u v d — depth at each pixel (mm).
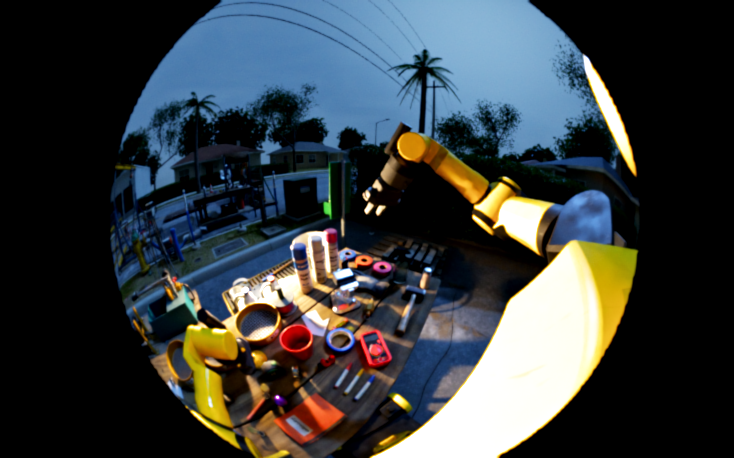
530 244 201
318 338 513
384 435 376
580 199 95
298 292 731
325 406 261
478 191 353
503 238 308
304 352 389
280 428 136
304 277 695
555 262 63
